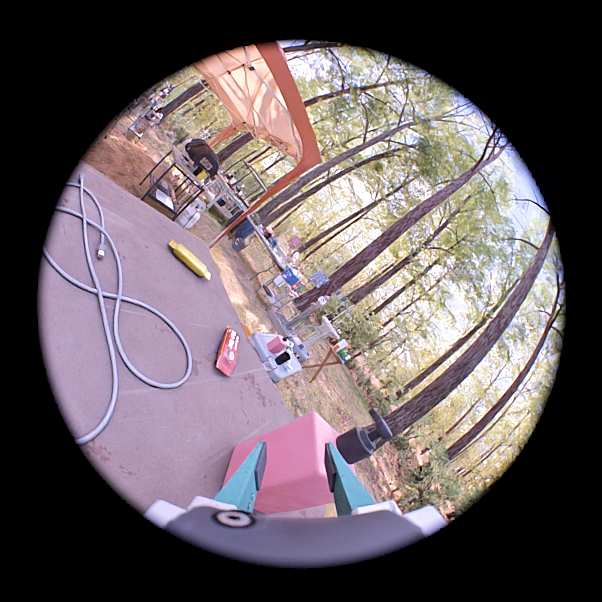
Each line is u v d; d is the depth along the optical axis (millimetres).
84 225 134
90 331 116
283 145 2423
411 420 2690
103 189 190
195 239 498
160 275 278
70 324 92
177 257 359
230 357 296
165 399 164
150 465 95
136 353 163
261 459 84
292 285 3801
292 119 1391
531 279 2185
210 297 398
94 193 165
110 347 130
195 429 171
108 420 86
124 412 109
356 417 4172
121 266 198
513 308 2330
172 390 181
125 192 261
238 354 361
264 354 1354
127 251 221
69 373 72
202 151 1563
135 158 1807
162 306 247
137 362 158
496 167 7600
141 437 108
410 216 6111
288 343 1600
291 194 8066
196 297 348
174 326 243
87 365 96
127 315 176
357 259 6505
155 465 99
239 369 332
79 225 129
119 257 200
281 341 1436
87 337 109
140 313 199
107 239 184
